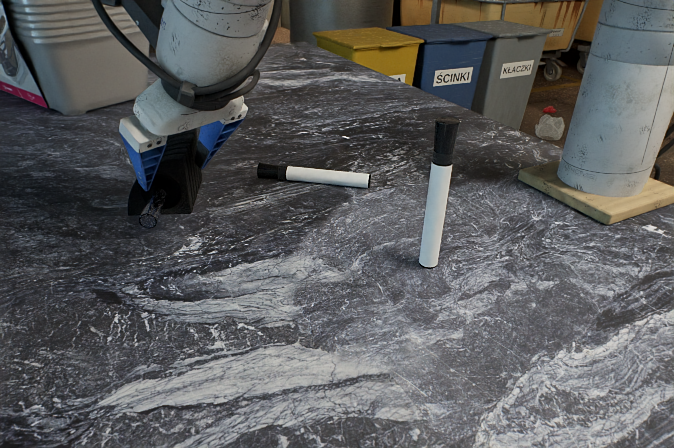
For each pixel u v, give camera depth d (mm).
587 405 315
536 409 312
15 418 298
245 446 285
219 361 341
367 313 388
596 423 303
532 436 294
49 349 348
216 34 349
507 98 2806
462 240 484
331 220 513
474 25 2778
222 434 292
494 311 393
